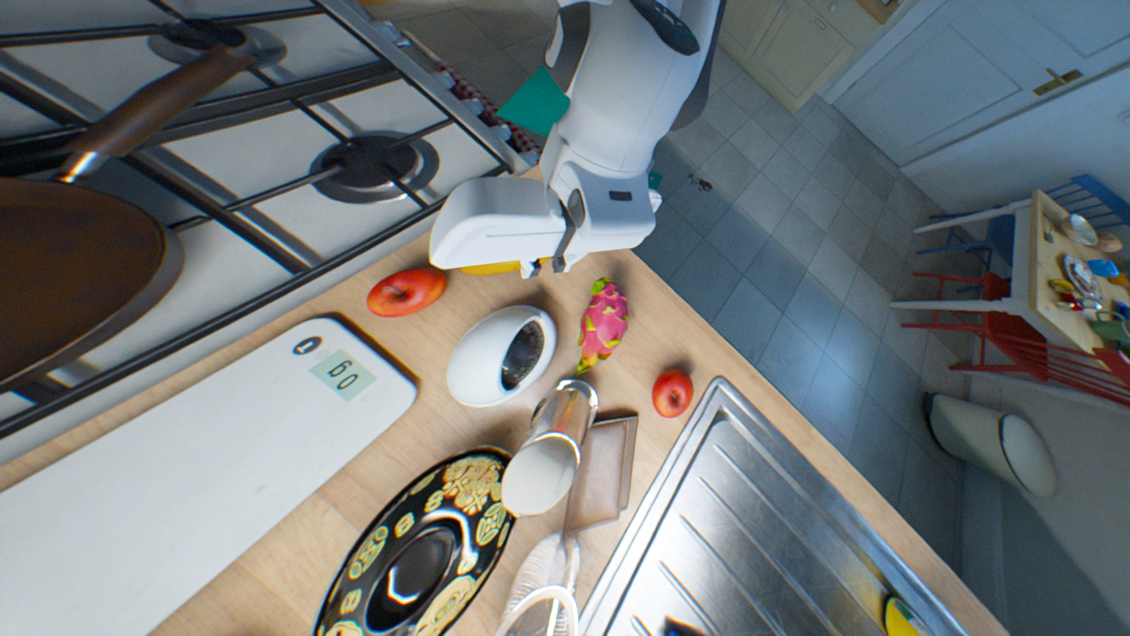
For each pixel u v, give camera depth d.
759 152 1.967
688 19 0.351
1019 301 1.309
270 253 0.425
